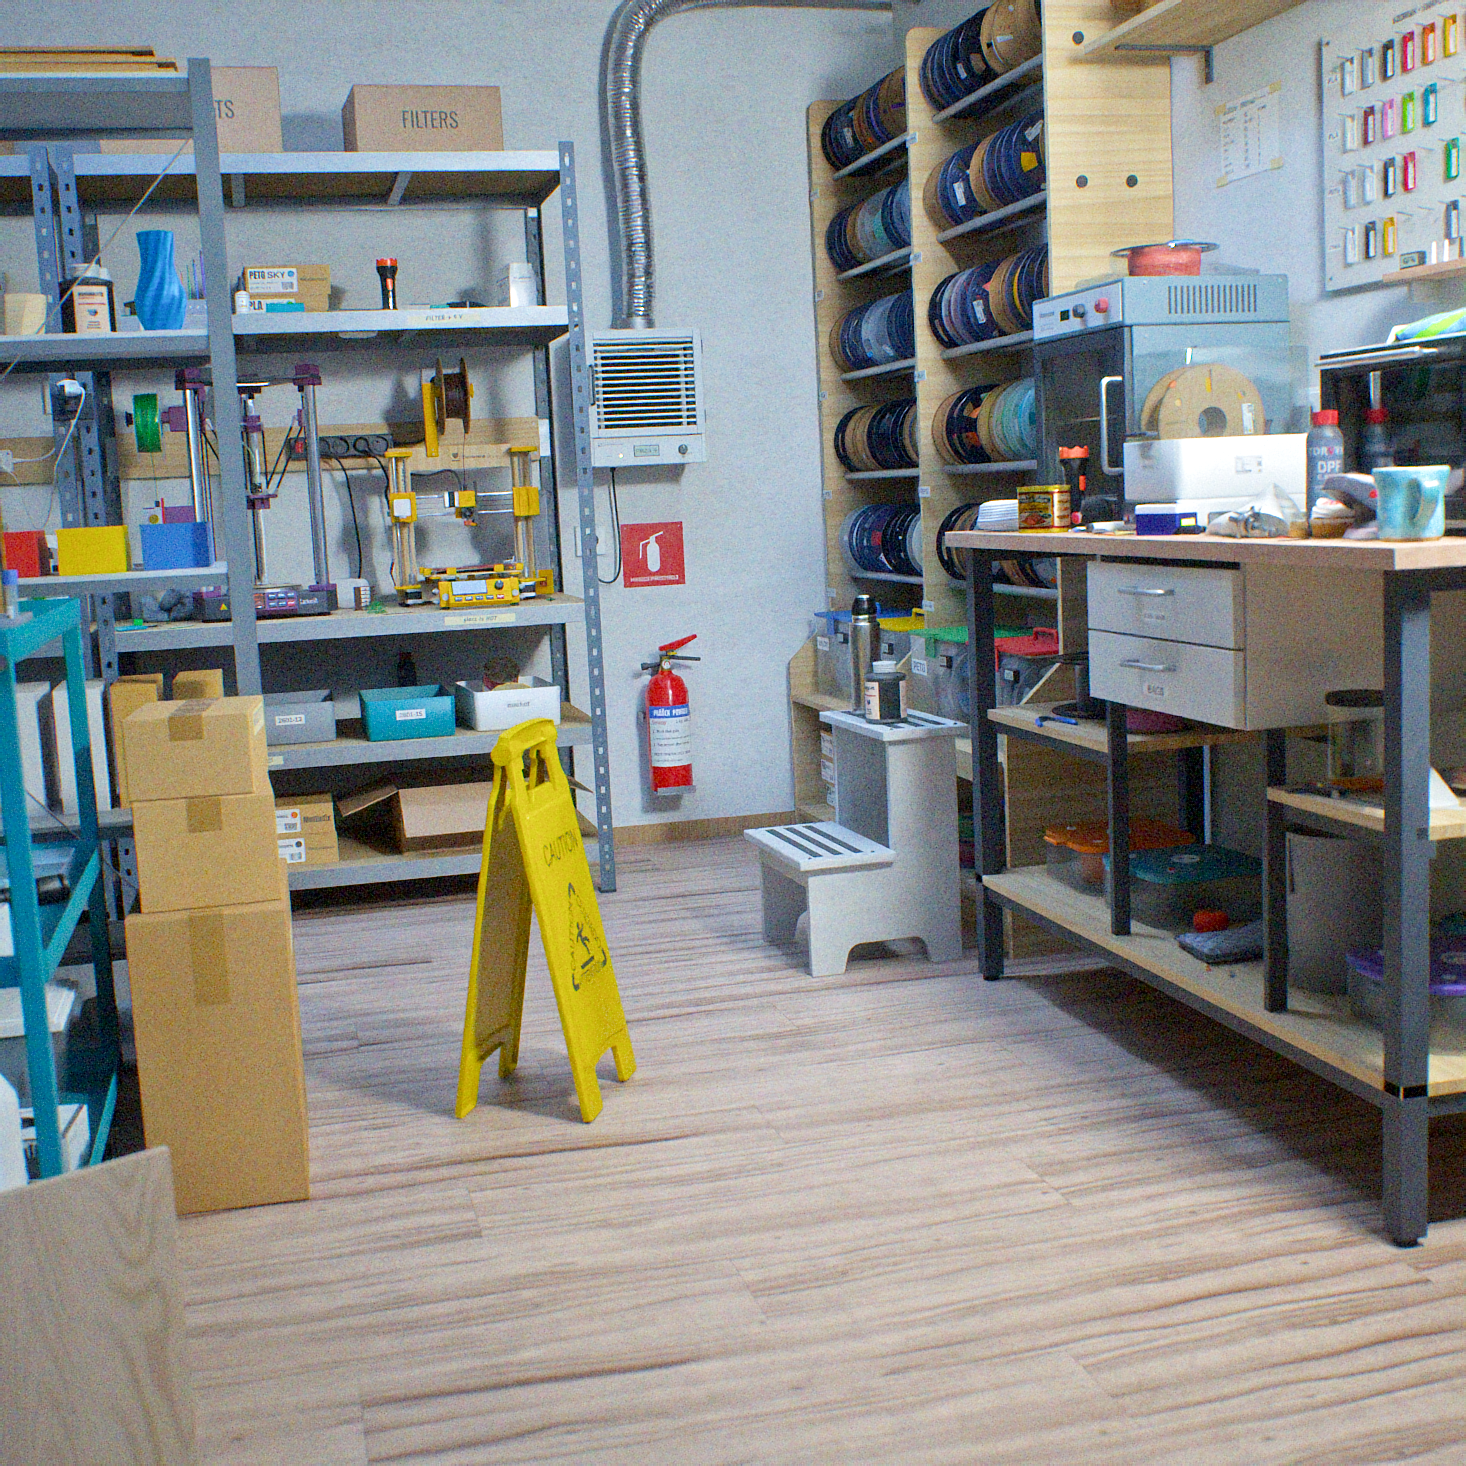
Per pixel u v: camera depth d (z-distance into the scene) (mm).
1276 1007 2657
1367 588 2635
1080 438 3637
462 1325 2264
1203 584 2665
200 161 2896
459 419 5034
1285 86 3313
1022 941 3852
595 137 5067
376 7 4887
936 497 4536
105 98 2992
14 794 1987
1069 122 3671
